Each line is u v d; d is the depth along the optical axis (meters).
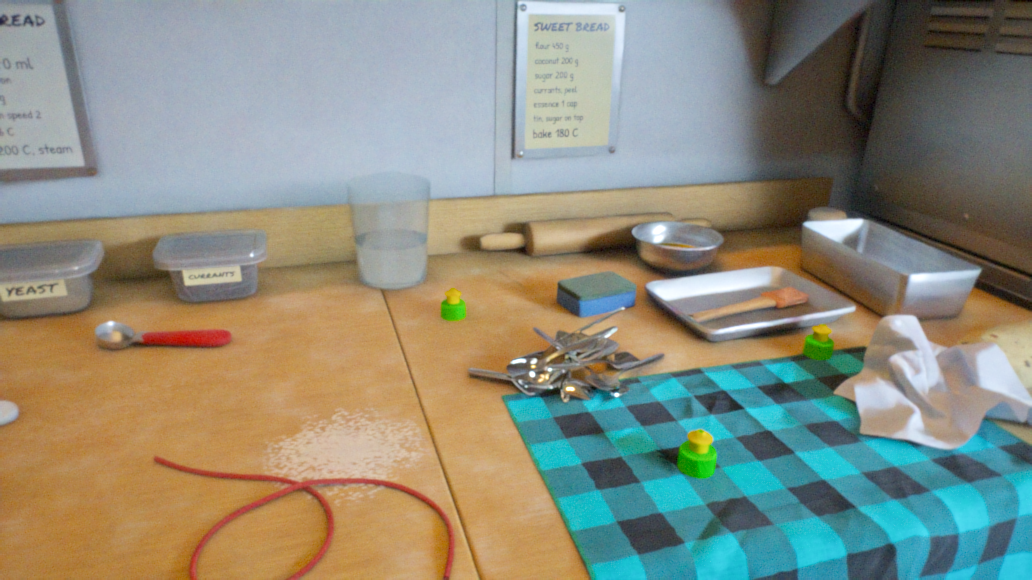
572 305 0.944
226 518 0.559
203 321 0.901
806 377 0.799
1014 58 1.045
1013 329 0.822
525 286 1.035
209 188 1.059
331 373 0.785
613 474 0.626
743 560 0.538
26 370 0.777
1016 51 1.037
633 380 0.782
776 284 1.052
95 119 0.981
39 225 0.966
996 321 0.956
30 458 0.632
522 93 1.135
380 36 1.049
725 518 0.573
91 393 0.736
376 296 0.988
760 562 0.540
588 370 0.771
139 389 0.745
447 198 1.136
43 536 0.543
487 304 0.971
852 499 0.599
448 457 0.647
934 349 0.821
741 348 0.864
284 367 0.796
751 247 1.223
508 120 1.151
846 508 0.588
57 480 0.605
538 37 1.109
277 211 1.052
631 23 1.153
